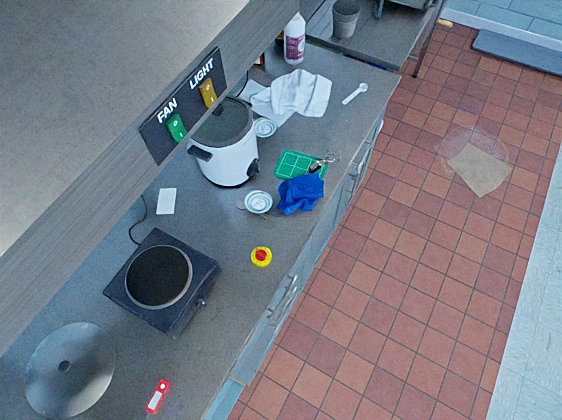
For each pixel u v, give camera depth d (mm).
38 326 1112
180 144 504
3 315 364
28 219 345
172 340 1084
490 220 2242
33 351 1078
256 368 1728
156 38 425
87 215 406
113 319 1117
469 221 2242
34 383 1025
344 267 2122
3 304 358
